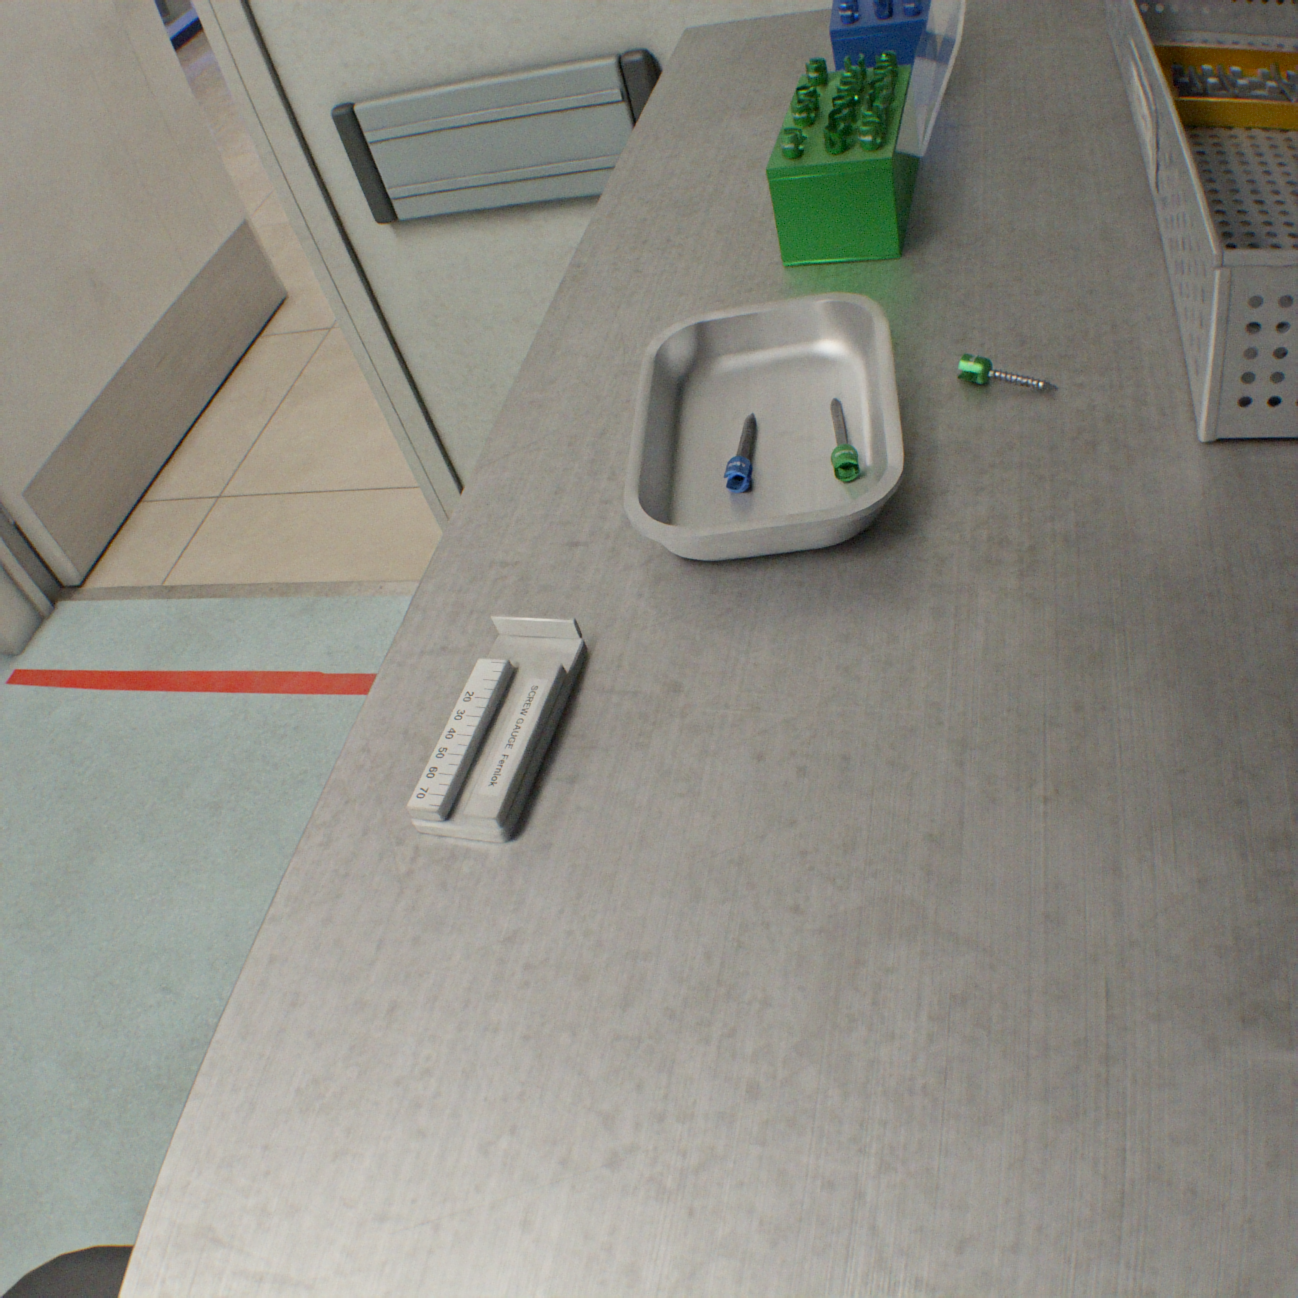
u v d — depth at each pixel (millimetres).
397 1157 377
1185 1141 323
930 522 519
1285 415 491
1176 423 526
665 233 757
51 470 2183
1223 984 352
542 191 1208
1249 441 507
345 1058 406
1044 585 479
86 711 2012
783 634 494
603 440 618
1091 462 521
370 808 481
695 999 391
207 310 2623
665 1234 342
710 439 591
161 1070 1484
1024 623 468
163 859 1735
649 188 806
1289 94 686
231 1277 357
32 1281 669
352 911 448
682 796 449
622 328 690
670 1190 350
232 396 2645
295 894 460
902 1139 345
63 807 1862
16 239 2040
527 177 1196
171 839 1759
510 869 444
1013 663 455
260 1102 401
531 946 419
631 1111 370
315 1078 403
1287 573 453
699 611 515
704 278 707
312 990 428
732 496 557
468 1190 364
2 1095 1501
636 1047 384
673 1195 349
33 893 1749
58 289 2171
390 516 2187
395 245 1319
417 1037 405
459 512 605
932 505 526
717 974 395
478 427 1508
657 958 404
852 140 650
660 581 534
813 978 386
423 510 2176
